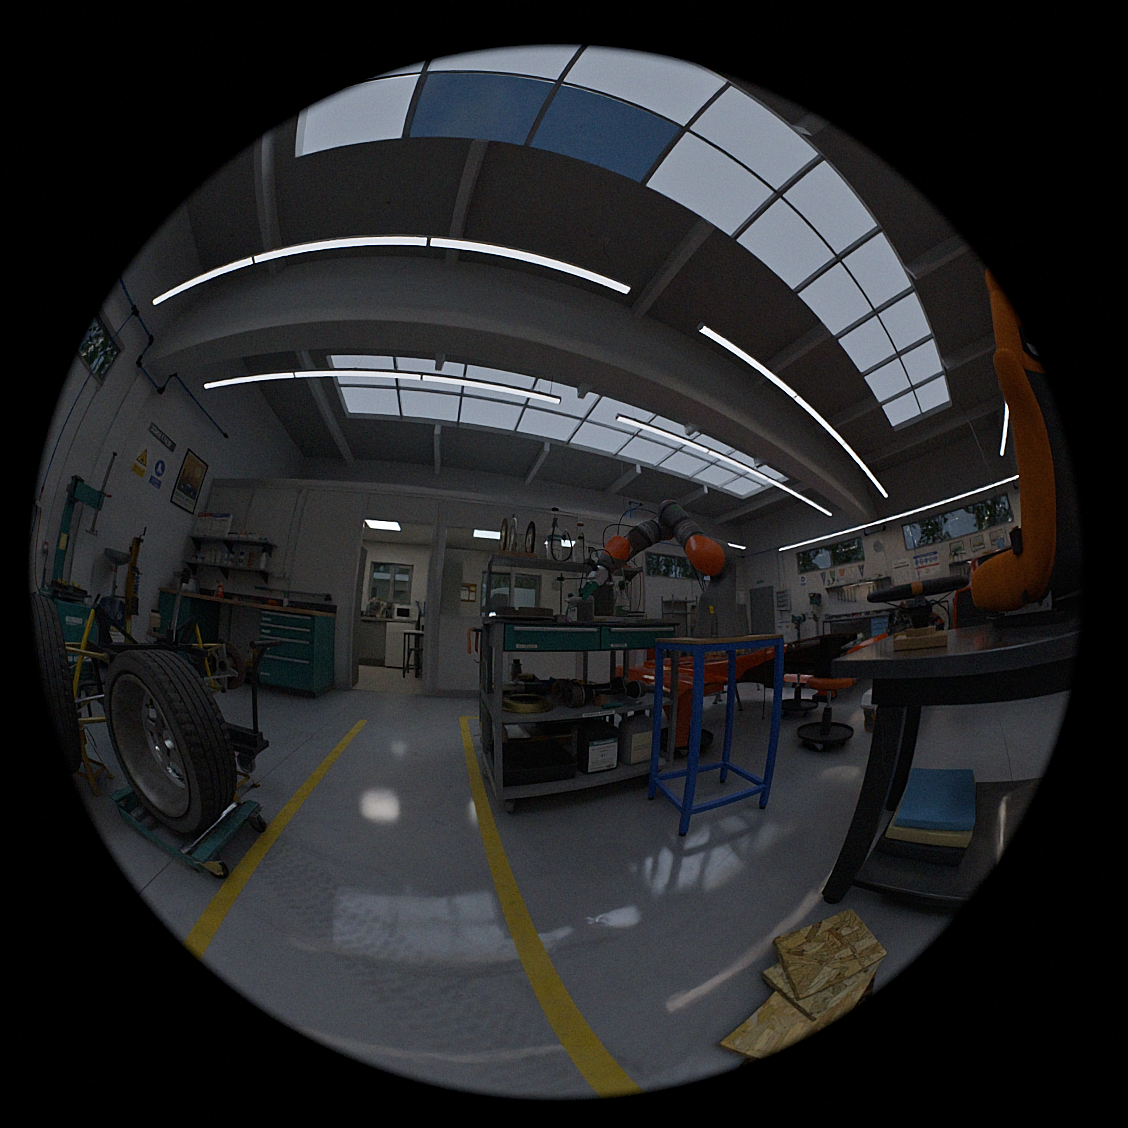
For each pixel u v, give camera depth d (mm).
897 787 517
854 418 3275
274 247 962
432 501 3691
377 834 783
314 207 808
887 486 4572
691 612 7633
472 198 1306
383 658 4937
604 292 2494
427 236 1127
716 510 8551
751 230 1362
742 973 185
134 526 1105
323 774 1098
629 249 1907
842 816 645
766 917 347
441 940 369
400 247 1694
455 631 3537
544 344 2008
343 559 3189
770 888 459
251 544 2666
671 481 7015
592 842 905
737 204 1118
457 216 1399
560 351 2079
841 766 1032
